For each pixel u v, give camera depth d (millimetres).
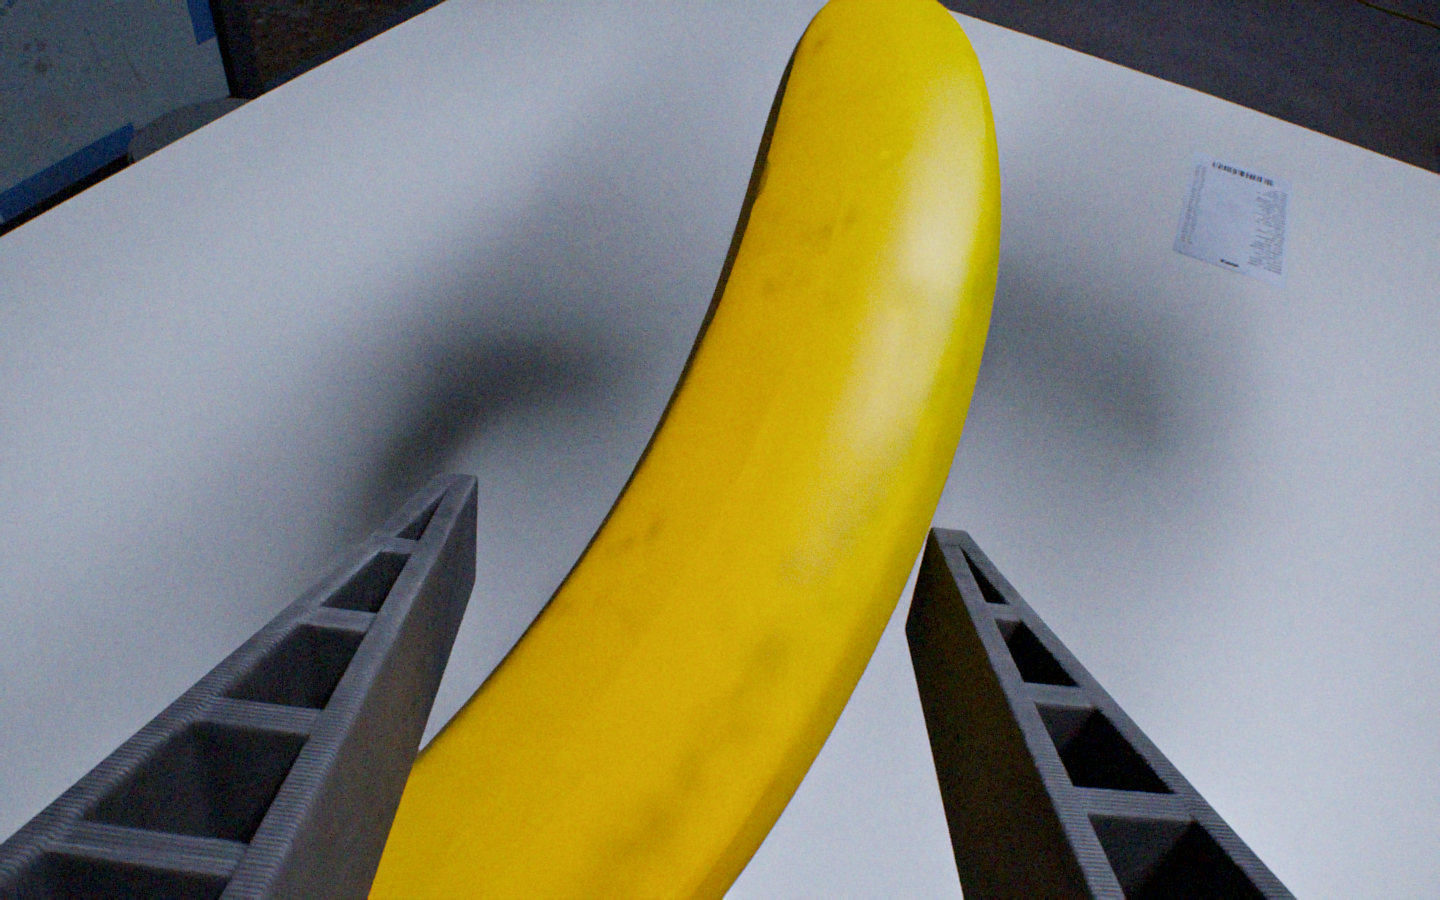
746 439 95
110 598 427
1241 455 551
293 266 592
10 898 52
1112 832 68
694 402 99
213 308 560
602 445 515
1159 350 608
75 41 1694
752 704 88
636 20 857
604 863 85
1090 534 502
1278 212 735
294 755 66
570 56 802
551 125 725
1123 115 818
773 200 105
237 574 442
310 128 697
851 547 93
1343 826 402
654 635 90
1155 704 436
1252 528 514
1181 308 640
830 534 92
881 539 93
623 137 722
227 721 66
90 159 1813
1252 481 537
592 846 85
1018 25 2903
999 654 85
